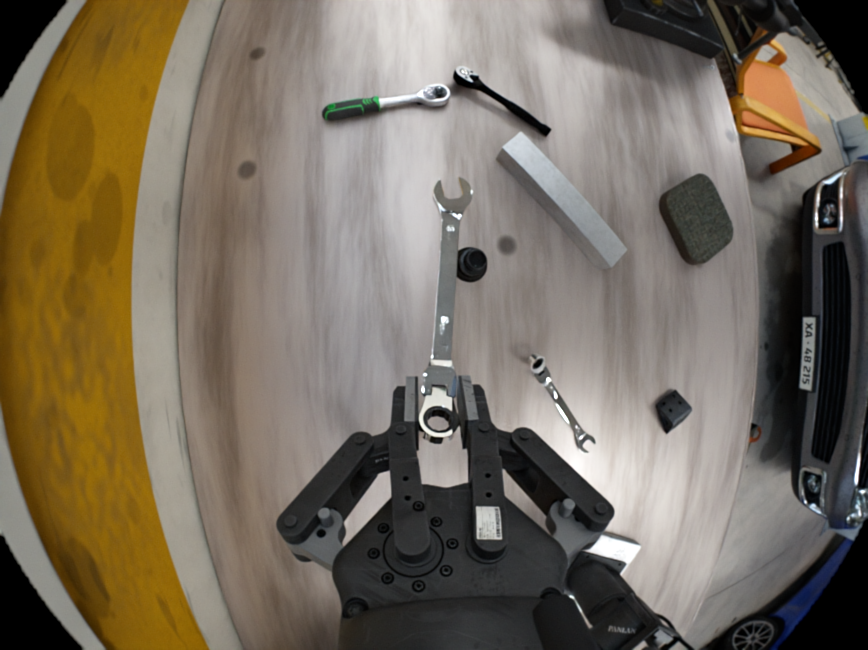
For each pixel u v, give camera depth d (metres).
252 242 0.417
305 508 0.121
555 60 0.439
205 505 0.415
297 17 0.414
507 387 0.439
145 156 0.332
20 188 0.157
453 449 0.436
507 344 0.439
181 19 0.325
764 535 1.459
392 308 0.429
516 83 0.436
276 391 0.421
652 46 0.451
